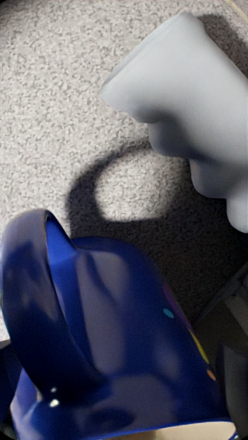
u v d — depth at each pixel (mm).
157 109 104
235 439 2715
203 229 170
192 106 103
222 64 101
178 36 92
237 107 106
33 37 114
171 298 135
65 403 76
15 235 92
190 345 107
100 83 129
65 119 132
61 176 142
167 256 171
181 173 154
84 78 126
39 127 131
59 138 135
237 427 69
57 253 133
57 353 72
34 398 81
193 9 121
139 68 95
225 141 110
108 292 118
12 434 192
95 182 146
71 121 133
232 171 115
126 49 125
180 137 108
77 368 73
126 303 113
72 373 73
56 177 141
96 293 117
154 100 102
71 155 139
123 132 140
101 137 138
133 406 74
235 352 78
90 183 146
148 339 99
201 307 193
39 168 138
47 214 110
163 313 116
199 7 121
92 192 148
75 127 134
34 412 78
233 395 76
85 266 131
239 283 182
